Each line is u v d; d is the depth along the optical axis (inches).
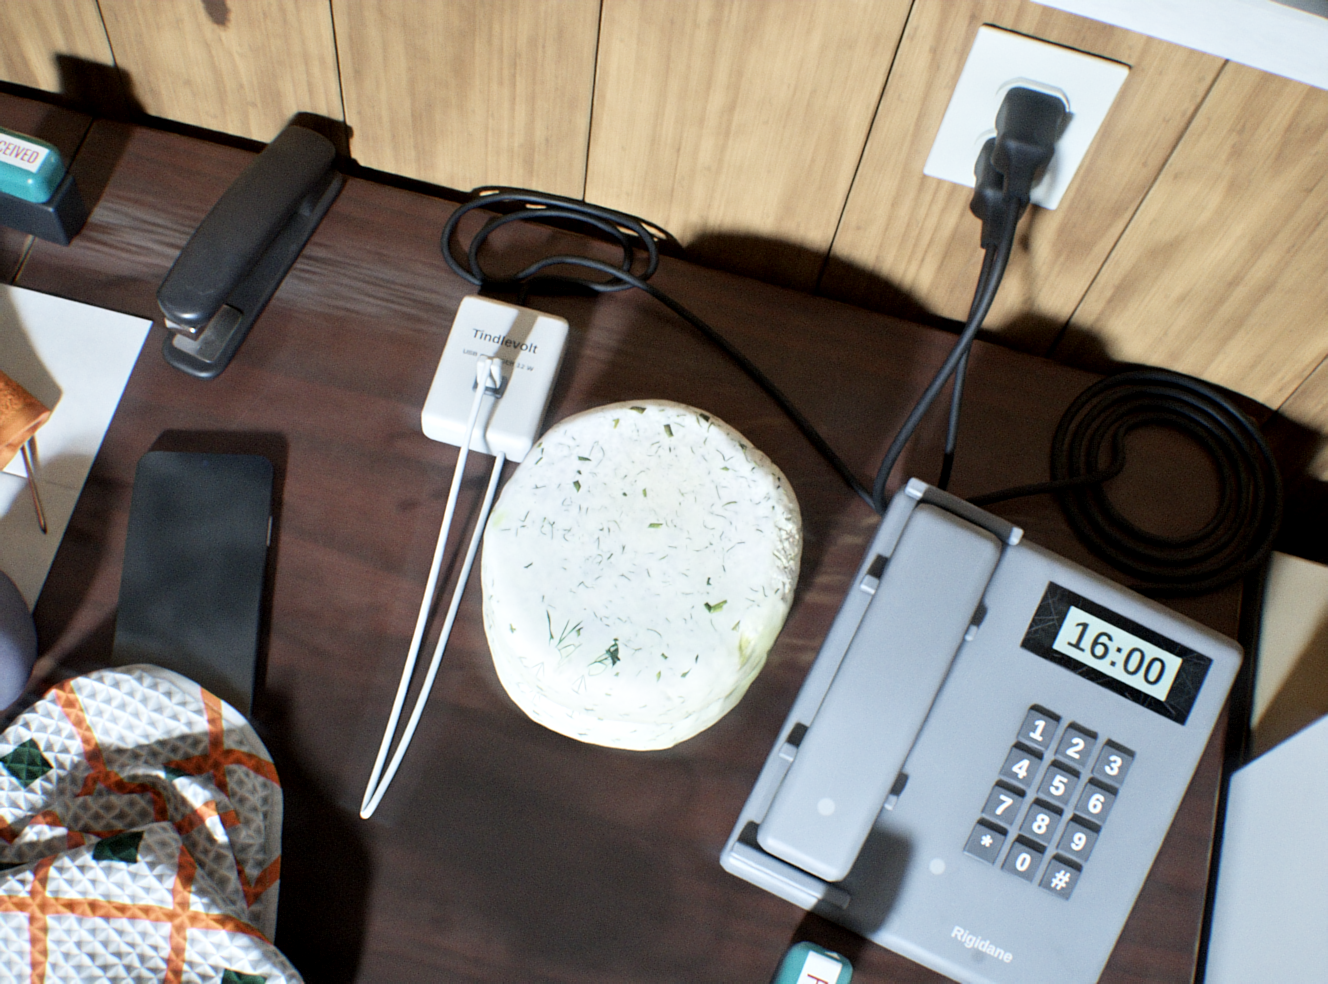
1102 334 35.56
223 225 32.74
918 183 32.46
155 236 35.10
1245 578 37.20
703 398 34.79
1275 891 29.16
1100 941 29.65
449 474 33.50
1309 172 29.06
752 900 30.57
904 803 30.17
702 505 29.75
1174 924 31.13
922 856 30.00
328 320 34.67
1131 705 30.36
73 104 37.00
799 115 31.41
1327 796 28.08
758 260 36.31
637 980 29.75
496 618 29.02
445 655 31.93
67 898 27.43
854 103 30.68
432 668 31.65
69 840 28.36
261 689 31.26
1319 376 34.83
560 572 29.03
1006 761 30.13
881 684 29.04
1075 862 29.90
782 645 32.72
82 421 33.09
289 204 33.52
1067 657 30.51
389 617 32.13
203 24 33.13
